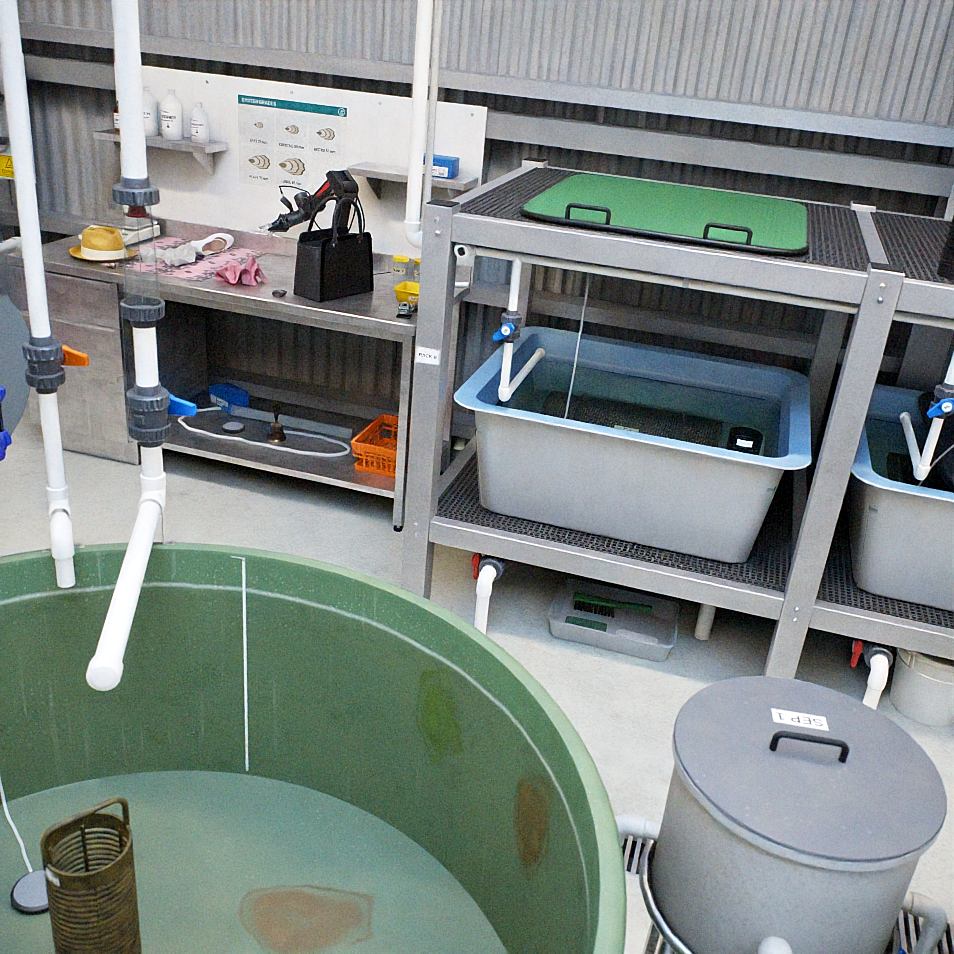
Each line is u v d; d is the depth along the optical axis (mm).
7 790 2195
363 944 1965
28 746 2179
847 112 3871
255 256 4435
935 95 3785
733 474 3084
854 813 1493
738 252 2780
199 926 1976
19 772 2194
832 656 3582
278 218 4353
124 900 1469
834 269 2690
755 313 4270
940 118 3789
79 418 4376
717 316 4321
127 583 1772
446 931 2004
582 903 1512
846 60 3824
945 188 3743
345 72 4219
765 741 1625
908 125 3696
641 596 3702
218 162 4533
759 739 1629
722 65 3941
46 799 2224
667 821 1670
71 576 1991
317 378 5041
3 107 4616
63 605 2077
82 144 4877
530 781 1789
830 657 3575
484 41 4152
